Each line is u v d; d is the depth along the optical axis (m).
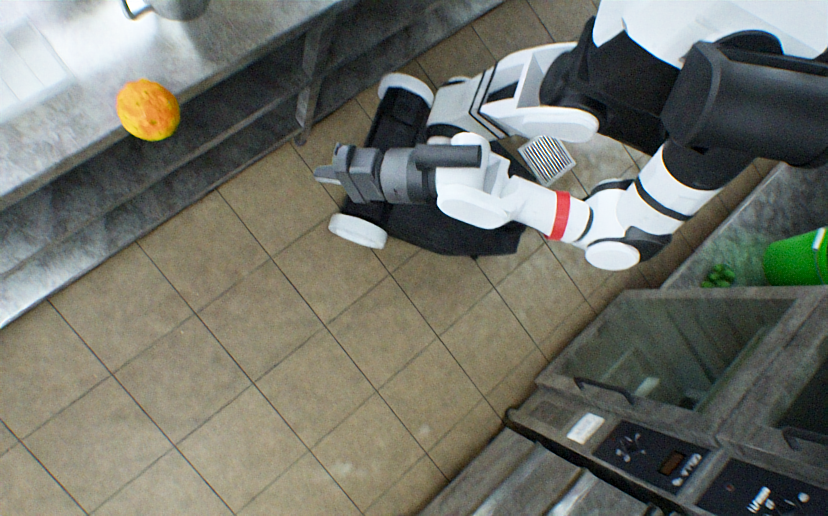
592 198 0.765
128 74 0.706
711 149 0.508
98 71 0.695
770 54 0.502
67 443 1.405
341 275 1.673
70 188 0.979
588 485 1.181
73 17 0.691
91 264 1.268
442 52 1.852
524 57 0.957
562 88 0.869
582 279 1.952
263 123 1.422
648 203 0.617
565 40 2.021
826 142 0.461
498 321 1.830
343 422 1.636
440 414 1.736
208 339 1.536
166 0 0.677
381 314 1.703
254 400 1.561
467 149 0.660
